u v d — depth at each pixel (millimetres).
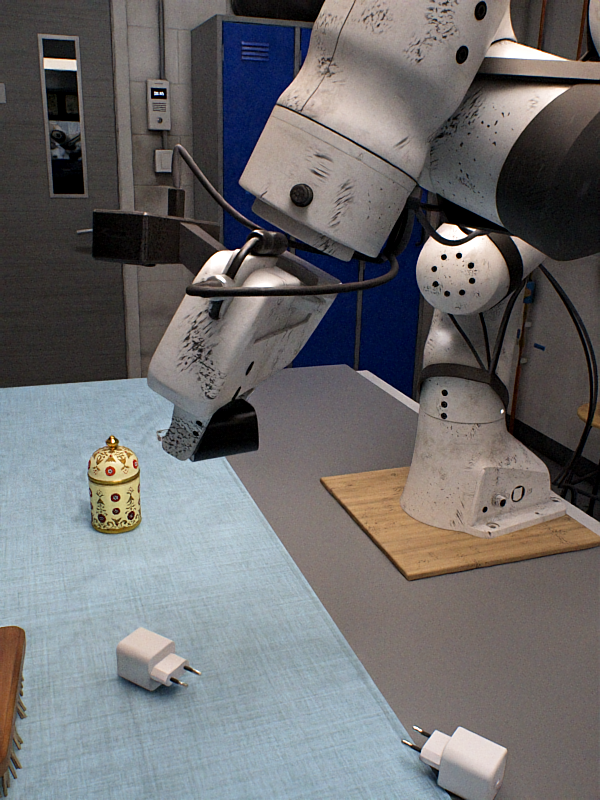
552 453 3545
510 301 885
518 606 820
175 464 1156
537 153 388
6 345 3157
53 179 3015
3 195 2977
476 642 758
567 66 397
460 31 363
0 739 558
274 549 920
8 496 1037
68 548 909
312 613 795
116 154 3067
